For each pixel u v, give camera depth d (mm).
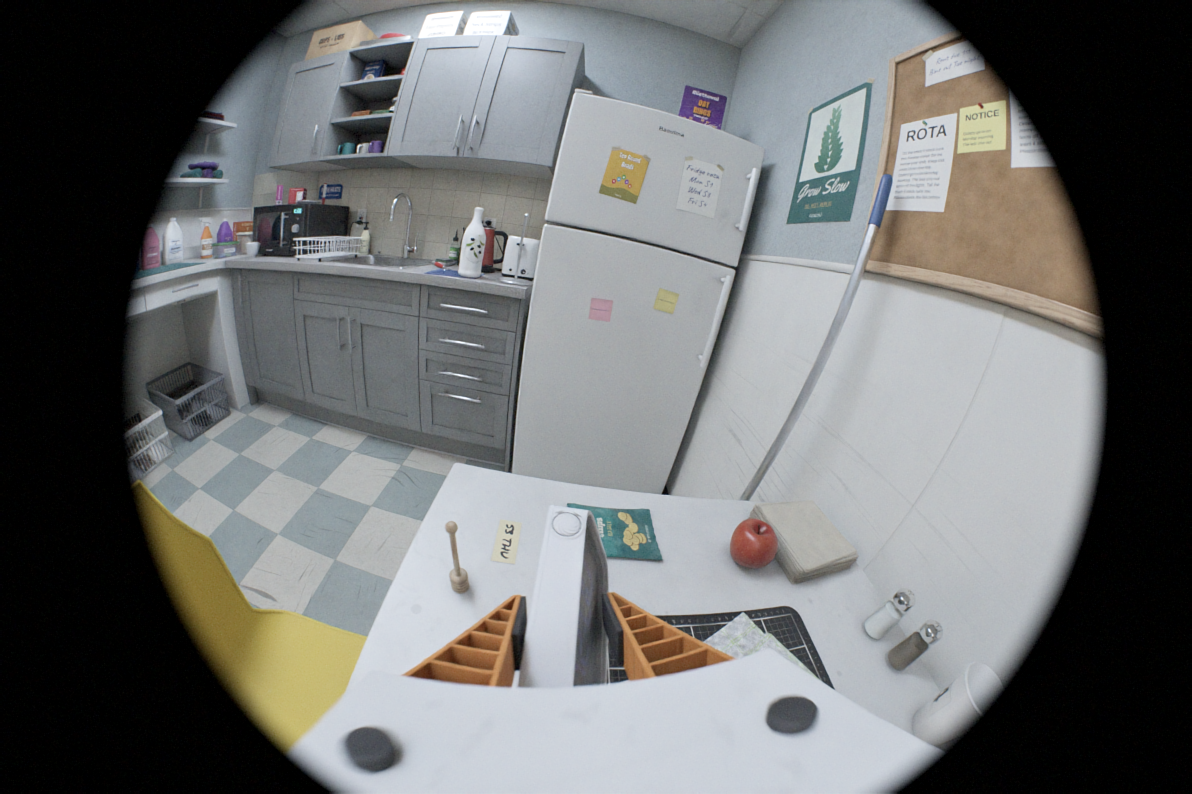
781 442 623
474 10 1024
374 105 1178
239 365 1190
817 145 694
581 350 1173
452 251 1546
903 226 431
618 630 80
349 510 1029
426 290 1168
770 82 941
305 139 976
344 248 1222
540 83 1065
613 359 1194
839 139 600
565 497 478
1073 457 135
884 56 376
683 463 1423
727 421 1100
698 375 1240
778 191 917
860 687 222
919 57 279
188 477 684
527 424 1278
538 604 89
